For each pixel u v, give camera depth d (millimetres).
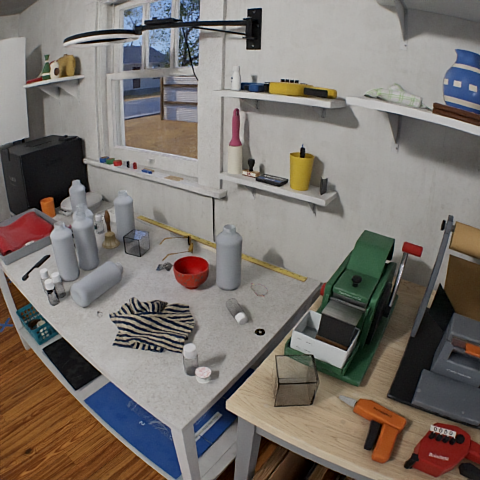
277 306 1123
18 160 1562
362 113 962
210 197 1455
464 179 837
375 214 1059
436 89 792
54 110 2009
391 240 818
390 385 667
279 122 1143
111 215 1735
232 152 1202
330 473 1024
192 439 809
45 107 2079
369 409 585
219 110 1244
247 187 1273
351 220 1120
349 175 1067
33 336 1621
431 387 612
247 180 1179
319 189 1123
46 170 1709
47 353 1574
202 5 1096
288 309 1109
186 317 1044
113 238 1433
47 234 1468
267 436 657
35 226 1490
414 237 1002
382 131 946
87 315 1036
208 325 1033
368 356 723
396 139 925
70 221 1666
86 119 1774
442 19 684
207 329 1016
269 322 1052
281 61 1046
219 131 1281
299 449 612
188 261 1236
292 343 736
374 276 760
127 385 804
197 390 808
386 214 1036
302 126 1099
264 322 1051
